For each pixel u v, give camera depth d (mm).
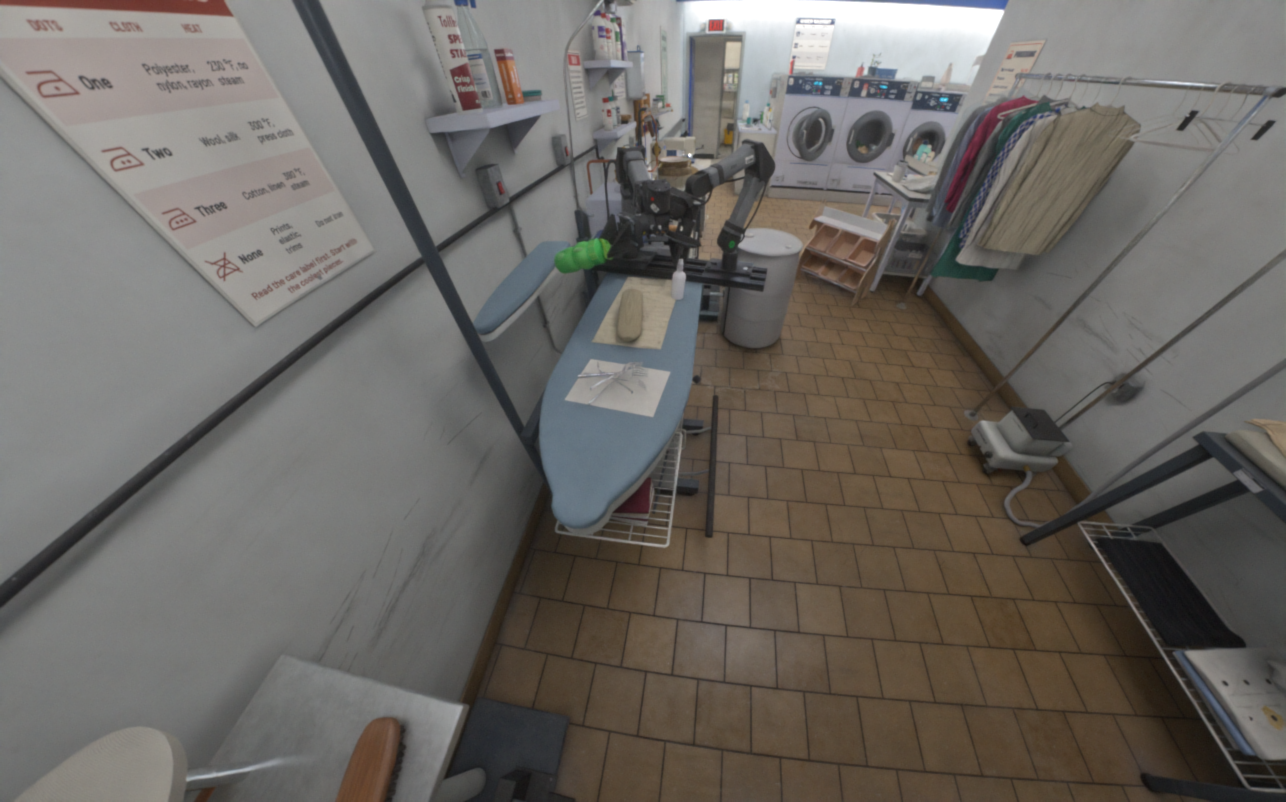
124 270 347
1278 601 916
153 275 371
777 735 1074
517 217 1207
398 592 814
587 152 1692
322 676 505
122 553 361
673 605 1370
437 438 928
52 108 278
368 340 691
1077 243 1674
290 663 515
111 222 331
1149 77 1326
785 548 1520
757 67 5185
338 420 640
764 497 1697
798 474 1782
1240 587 1005
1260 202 1006
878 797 953
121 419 356
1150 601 1040
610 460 760
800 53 4961
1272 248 979
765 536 1561
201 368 428
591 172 1875
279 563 544
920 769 991
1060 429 1551
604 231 873
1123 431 1424
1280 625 905
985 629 1253
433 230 832
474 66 782
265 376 484
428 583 920
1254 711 772
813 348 2510
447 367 944
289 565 560
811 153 4505
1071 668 1142
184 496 418
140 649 376
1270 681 810
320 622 618
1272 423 832
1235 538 1033
